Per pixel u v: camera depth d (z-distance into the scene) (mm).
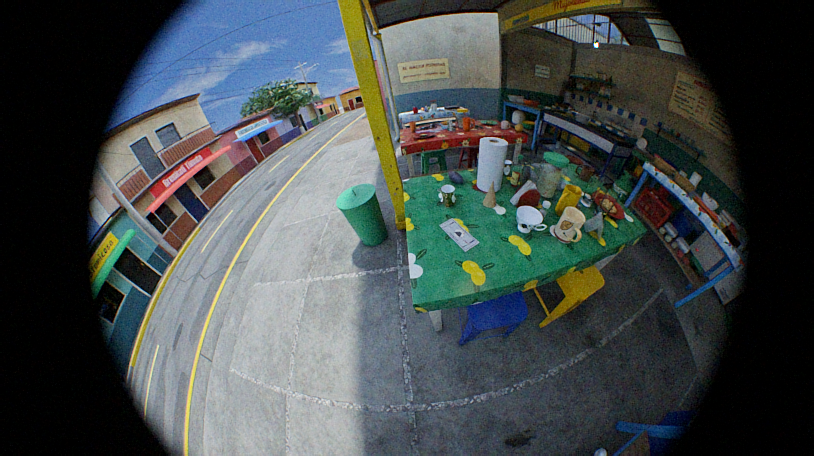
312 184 2984
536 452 357
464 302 478
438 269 515
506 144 573
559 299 972
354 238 1721
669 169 475
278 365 874
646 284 732
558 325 855
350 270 1451
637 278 810
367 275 1393
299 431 541
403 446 532
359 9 402
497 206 668
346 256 1569
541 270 446
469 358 866
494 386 718
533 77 2525
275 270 1572
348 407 709
